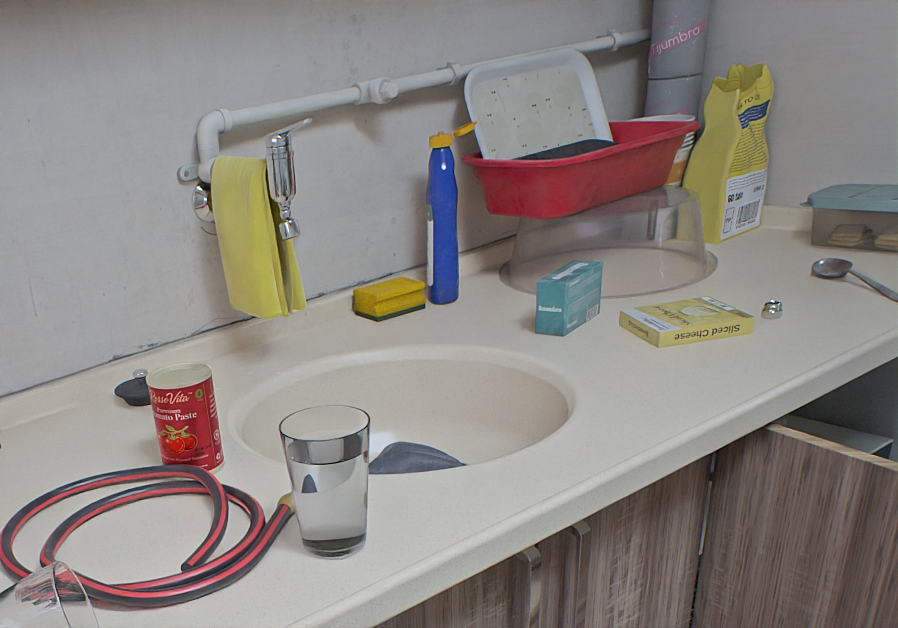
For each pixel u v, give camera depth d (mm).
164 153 1261
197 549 857
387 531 869
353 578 805
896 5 1376
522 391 1236
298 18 1296
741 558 1130
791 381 1036
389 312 1449
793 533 1053
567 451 964
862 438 1539
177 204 1298
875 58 1422
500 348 1267
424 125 1477
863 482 957
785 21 1506
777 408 1028
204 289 1370
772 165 1604
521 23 1508
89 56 1163
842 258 1413
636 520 1076
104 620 800
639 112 1731
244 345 1417
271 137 1113
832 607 1037
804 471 1015
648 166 1438
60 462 1124
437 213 1415
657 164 1448
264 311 1247
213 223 1339
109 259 1273
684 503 1120
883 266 1353
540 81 1513
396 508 906
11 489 1073
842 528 995
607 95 1671
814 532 1028
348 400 1353
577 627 1028
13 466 1134
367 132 1424
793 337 1157
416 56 1423
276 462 1040
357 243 1490
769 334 1178
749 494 1090
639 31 1609
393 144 1458
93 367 1318
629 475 918
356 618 776
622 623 1143
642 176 1443
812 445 997
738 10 1559
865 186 1463
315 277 1469
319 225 1438
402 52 1407
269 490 979
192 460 1017
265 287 1226
